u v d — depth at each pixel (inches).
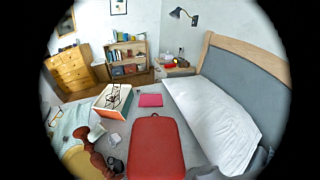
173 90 16.89
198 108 12.04
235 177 2.43
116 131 10.78
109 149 8.21
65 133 6.81
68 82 34.25
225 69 17.53
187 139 11.05
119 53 48.78
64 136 6.22
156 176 5.27
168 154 7.40
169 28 43.02
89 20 28.28
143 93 18.87
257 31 7.51
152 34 58.45
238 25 11.01
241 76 13.57
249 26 8.65
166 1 34.86
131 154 7.01
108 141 8.83
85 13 23.10
